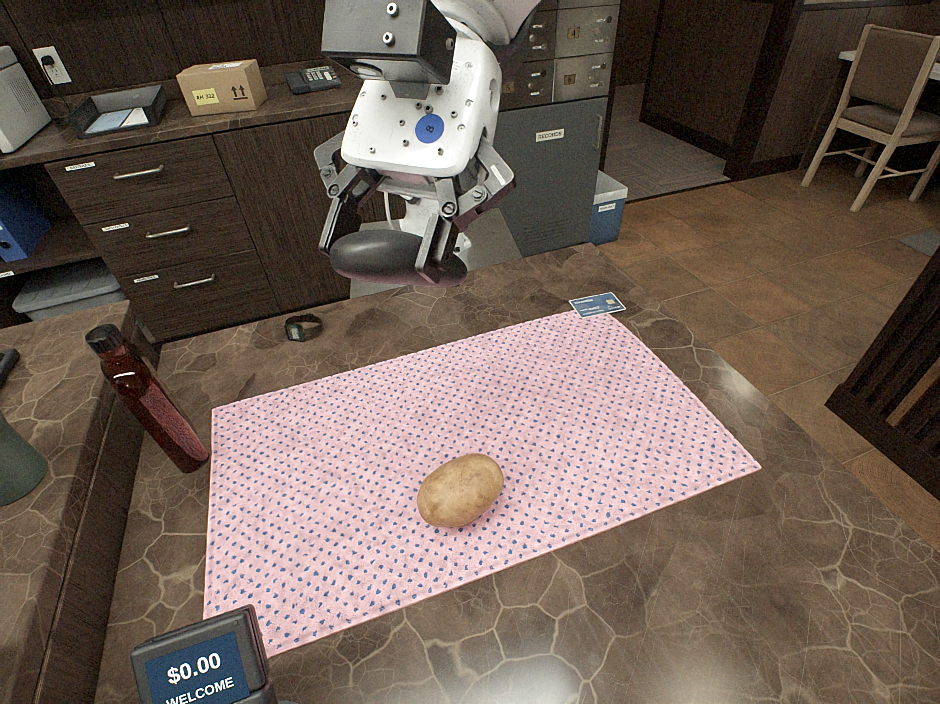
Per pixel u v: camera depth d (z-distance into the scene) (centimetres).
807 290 215.4
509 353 73.9
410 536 52.1
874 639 42.3
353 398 68.1
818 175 312.6
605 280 88.5
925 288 125.2
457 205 30.3
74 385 58.9
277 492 57.0
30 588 39.6
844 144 319.6
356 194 35.1
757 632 43.5
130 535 53.8
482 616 45.9
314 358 75.7
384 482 57.4
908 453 139.8
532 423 63.2
